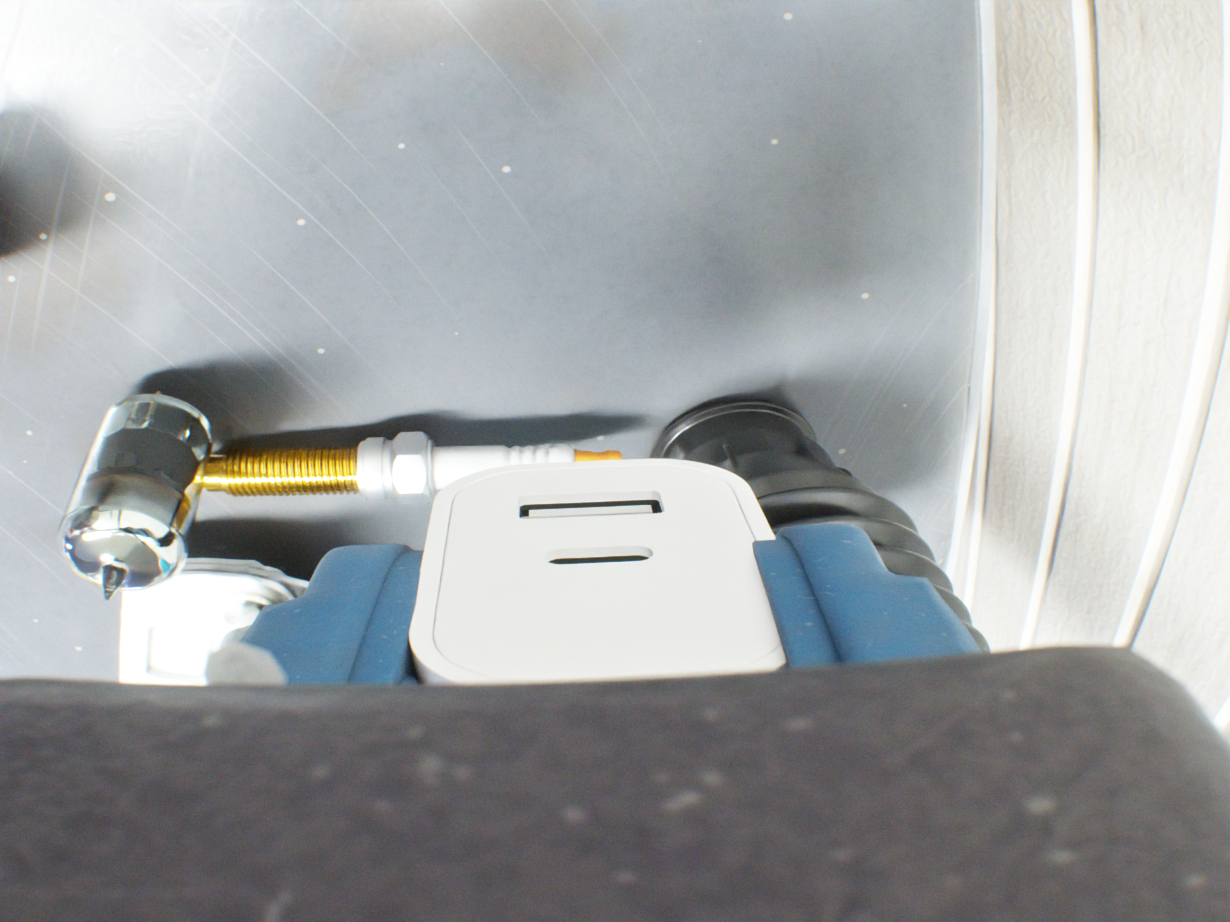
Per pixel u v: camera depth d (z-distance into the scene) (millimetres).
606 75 145
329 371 177
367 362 177
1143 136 340
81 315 158
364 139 147
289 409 181
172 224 150
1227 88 274
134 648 196
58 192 141
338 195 153
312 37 132
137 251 152
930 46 148
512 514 93
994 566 699
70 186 140
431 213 158
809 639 70
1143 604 480
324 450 181
